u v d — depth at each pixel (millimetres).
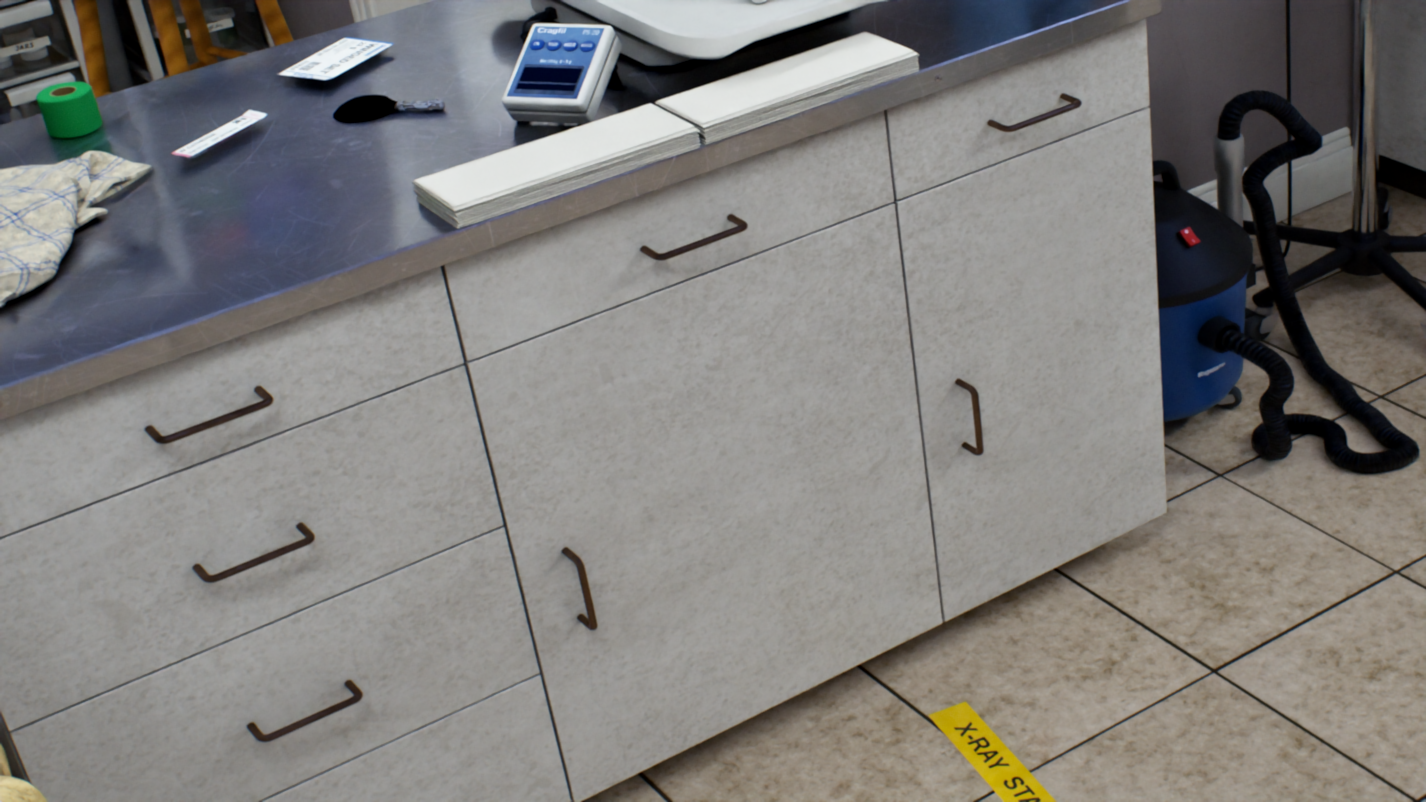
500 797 2383
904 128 2345
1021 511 2695
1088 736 2578
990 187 2452
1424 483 2984
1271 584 2811
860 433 2484
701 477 2371
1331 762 2501
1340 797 2449
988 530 2674
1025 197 2489
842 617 2584
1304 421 3105
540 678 2350
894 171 2361
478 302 2118
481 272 2107
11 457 1903
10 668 1981
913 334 2471
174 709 2099
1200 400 3074
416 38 2517
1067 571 2874
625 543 2345
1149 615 2775
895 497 2557
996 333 2548
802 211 2308
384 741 2261
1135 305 2669
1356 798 2445
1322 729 2553
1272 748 2531
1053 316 2592
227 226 2101
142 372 1943
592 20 2430
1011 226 2494
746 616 2492
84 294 1995
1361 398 3154
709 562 2427
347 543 2139
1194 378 3047
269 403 1990
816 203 2315
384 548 2167
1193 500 2995
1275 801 2452
